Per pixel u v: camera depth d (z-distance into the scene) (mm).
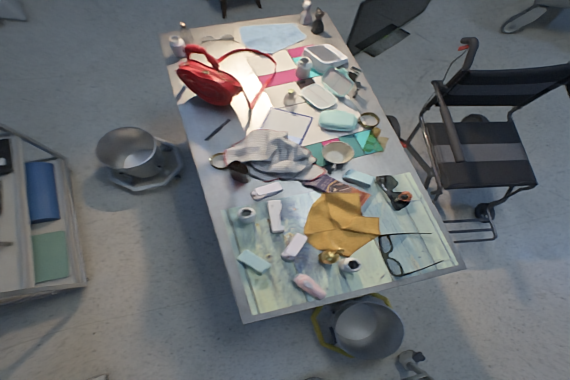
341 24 2417
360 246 934
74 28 2288
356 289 893
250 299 872
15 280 1228
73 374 1553
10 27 2246
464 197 1962
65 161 1775
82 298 1666
